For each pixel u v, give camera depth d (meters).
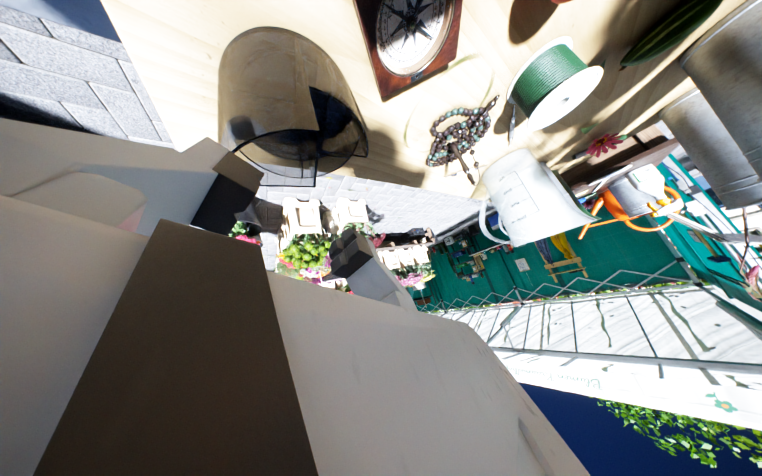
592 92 0.295
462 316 4.965
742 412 0.782
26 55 0.456
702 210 1.187
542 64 0.205
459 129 0.284
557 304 3.651
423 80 0.204
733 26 0.218
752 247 1.089
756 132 0.222
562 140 0.423
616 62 0.249
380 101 0.214
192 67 0.139
